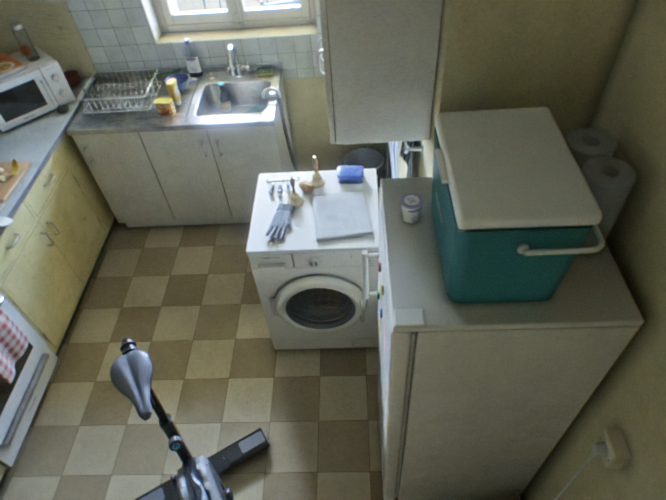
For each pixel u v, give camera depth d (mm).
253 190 3213
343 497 2283
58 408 2672
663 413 1142
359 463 2379
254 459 2424
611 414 1381
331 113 1541
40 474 2445
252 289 3127
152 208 3341
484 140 1147
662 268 1125
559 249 1017
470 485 2035
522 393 1421
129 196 3263
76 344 2938
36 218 2670
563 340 1210
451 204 1062
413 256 1321
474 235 1012
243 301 3069
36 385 2554
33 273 2629
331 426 2508
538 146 1119
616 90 1295
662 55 1099
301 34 3044
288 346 2779
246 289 3130
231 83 3121
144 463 2446
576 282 1231
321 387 2653
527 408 1494
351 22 1332
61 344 2934
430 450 1754
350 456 2403
